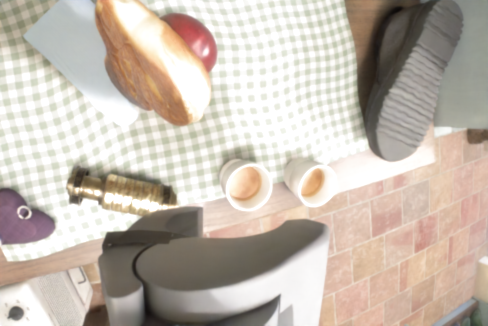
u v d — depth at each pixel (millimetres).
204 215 442
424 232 1885
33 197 357
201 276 97
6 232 326
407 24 414
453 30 390
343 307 1736
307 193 456
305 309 128
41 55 336
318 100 474
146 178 405
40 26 319
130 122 379
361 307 1791
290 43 445
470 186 2002
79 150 370
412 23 406
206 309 90
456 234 2026
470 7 435
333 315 1719
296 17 442
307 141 479
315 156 487
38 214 343
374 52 500
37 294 745
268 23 429
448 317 2139
